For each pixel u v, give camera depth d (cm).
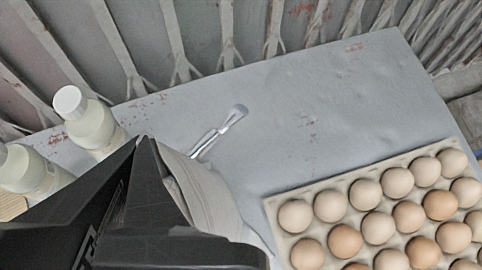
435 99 50.4
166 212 7.9
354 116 49.2
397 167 41.6
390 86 51.3
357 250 37.3
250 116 49.2
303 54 53.4
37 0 45.3
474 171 45.8
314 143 47.6
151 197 8.5
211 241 5.3
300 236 40.6
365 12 78.6
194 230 5.6
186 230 5.5
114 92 74.3
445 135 48.0
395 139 47.8
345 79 51.7
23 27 48.5
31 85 60.1
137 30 59.6
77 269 7.6
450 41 106.5
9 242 5.2
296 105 49.9
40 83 61.9
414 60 53.3
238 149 47.2
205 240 5.3
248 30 71.1
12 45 50.7
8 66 52.3
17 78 54.8
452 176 42.4
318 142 47.6
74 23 52.2
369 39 54.8
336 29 81.7
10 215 42.8
